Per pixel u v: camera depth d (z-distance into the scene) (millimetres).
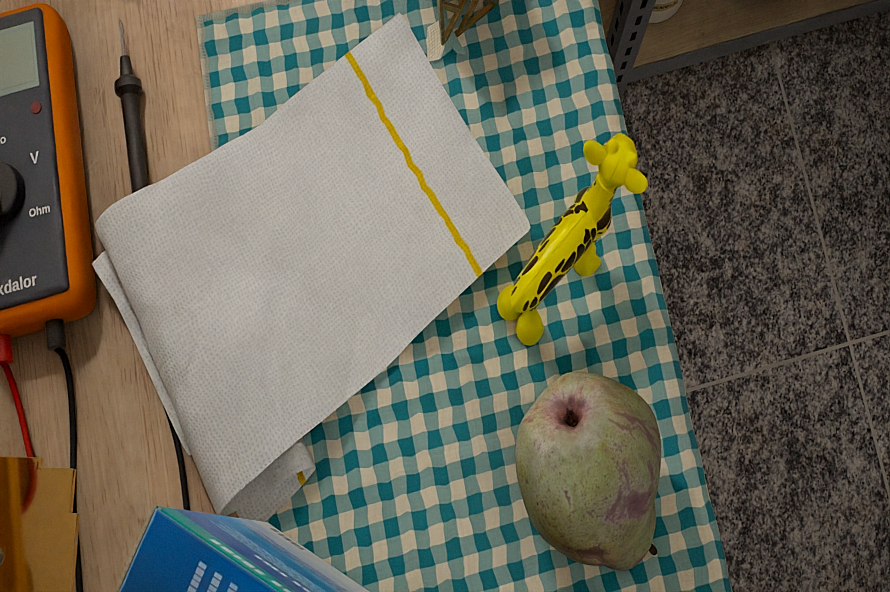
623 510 409
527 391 480
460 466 473
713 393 1363
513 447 474
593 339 484
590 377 427
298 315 476
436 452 474
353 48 511
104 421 481
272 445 450
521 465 422
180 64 518
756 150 1434
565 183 501
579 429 410
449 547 465
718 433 1351
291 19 522
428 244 487
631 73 1366
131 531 470
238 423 451
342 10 522
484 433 476
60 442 479
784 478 1338
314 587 349
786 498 1333
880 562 1314
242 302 469
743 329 1380
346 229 493
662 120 1445
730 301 1389
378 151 502
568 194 500
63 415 482
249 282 474
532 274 432
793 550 1319
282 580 316
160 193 471
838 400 1359
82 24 524
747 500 1333
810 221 1411
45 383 485
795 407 1357
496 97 511
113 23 524
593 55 512
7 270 461
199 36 520
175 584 292
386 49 507
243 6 524
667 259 1402
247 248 480
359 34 519
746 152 1433
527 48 516
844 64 1459
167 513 299
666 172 1429
